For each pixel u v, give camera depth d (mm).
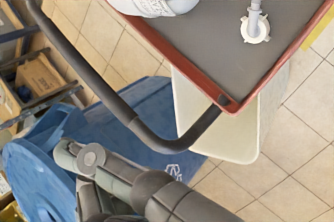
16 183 1030
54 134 947
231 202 1582
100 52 1847
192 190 129
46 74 1983
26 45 2016
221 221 108
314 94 1240
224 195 1596
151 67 1658
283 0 429
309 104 1259
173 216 110
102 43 1821
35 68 1972
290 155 1346
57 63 2128
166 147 420
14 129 1725
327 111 1223
